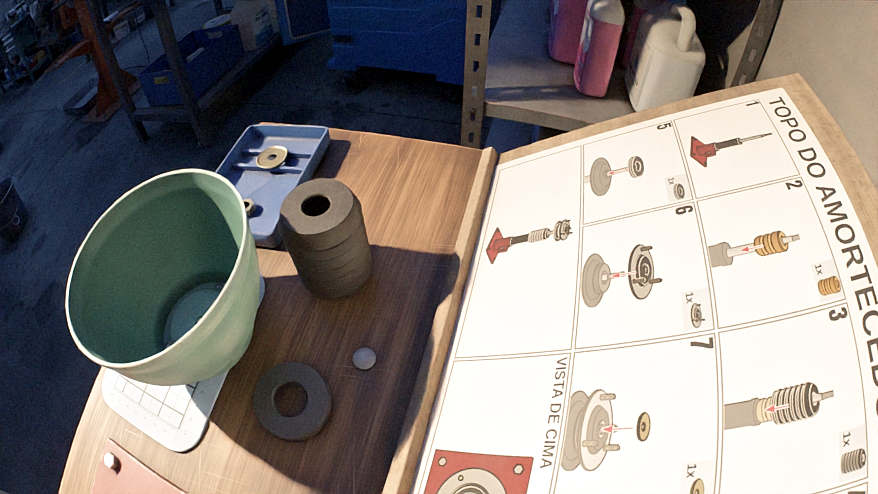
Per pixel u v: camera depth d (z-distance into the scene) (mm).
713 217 230
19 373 766
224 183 261
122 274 265
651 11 611
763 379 153
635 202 279
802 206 188
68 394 777
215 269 319
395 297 334
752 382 157
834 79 279
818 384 129
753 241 201
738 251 205
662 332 208
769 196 209
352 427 268
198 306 299
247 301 239
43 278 1018
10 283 983
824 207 175
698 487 142
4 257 1063
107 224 244
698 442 157
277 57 1895
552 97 704
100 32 1006
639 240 257
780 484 114
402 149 447
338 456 254
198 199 286
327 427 267
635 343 215
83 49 1380
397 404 280
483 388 256
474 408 249
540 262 298
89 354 173
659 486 155
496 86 719
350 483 243
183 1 3057
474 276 329
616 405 198
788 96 237
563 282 274
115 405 251
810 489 101
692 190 253
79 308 203
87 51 1417
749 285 188
